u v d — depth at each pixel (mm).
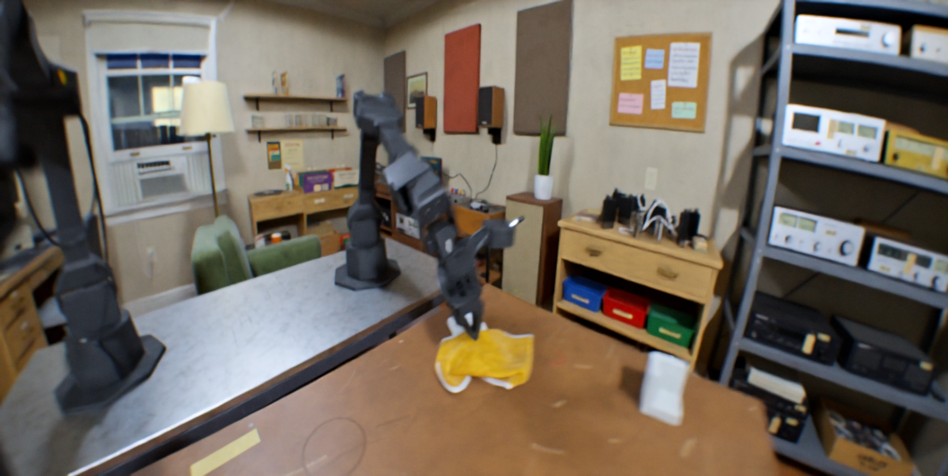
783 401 970
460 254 422
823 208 1013
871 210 840
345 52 3026
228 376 409
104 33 1282
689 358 1209
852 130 693
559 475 298
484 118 2269
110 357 305
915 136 519
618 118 1727
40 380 261
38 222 170
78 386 281
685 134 1474
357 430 340
